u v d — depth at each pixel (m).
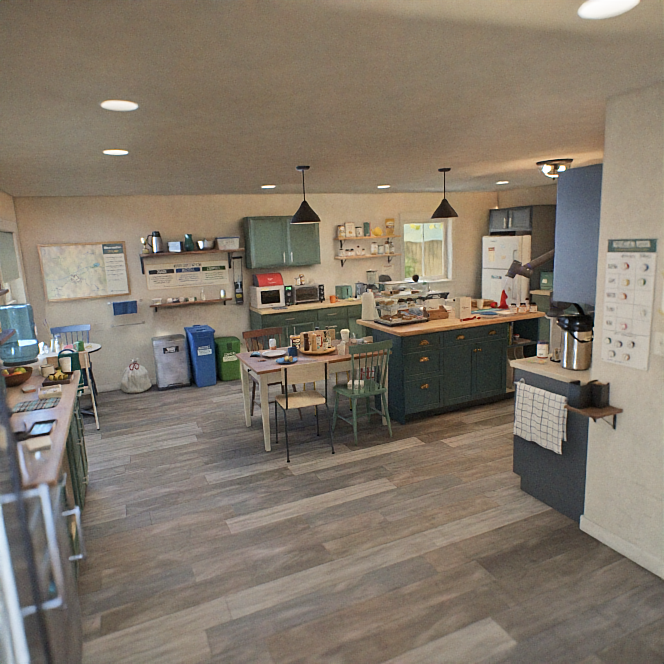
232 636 2.313
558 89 2.328
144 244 6.172
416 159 4.308
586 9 1.464
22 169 3.849
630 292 2.535
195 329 6.406
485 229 8.441
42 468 2.107
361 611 2.429
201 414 5.347
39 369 3.596
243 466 4.060
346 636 2.281
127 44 1.576
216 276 6.720
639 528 2.654
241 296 6.905
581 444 2.975
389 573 2.692
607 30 1.649
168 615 2.463
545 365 3.263
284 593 2.578
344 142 3.378
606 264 2.639
